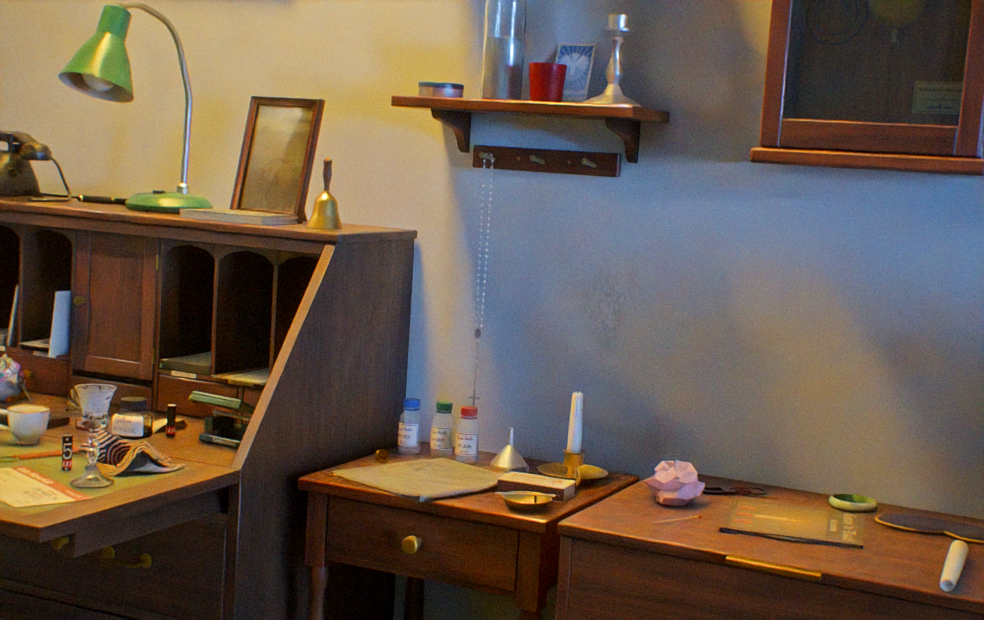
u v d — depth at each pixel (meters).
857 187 2.199
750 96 2.257
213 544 2.161
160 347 2.513
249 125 2.562
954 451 2.169
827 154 2.063
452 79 2.473
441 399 2.531
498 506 2.106
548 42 2.393
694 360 2.329
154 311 2.507
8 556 2.334
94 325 2.569
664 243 2.335
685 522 2.001
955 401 2.163
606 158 2.351
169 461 2.111
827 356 2.238
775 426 2.281
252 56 2.641
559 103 2.216
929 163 2.006
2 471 2.032
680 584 1.897
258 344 2.570
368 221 2.565
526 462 2.417
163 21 2.529
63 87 2.831
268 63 2.628
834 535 1.963
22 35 2.863
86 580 2.270
